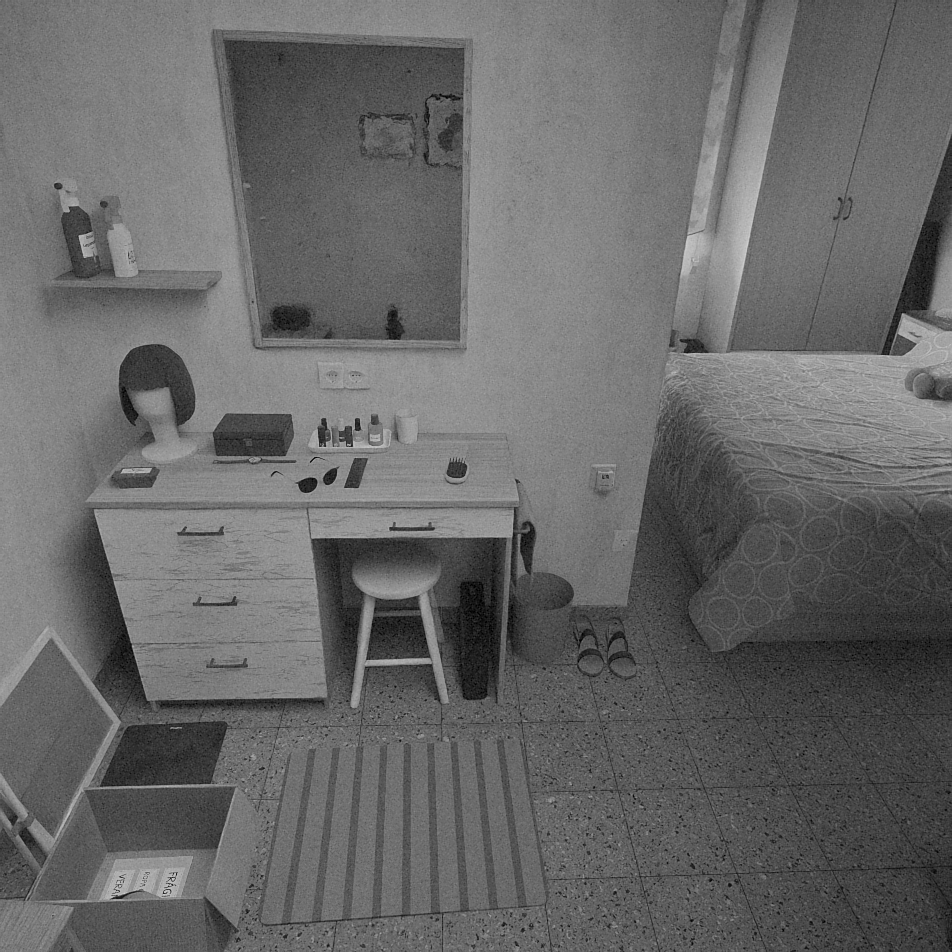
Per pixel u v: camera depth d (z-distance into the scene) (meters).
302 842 1.801
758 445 2.612
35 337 1.888
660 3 1.689
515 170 1.853
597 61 1.741
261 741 2.086
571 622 2.600
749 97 3.972
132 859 1.747
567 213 1.912
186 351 2.045
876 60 3.576
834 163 3.805
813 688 2.339
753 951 1.606
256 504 1.805
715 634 2.468
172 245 1.901
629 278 2.007
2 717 1.719
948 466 2.514
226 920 1.588
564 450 2.266
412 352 2.081
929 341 3.571
